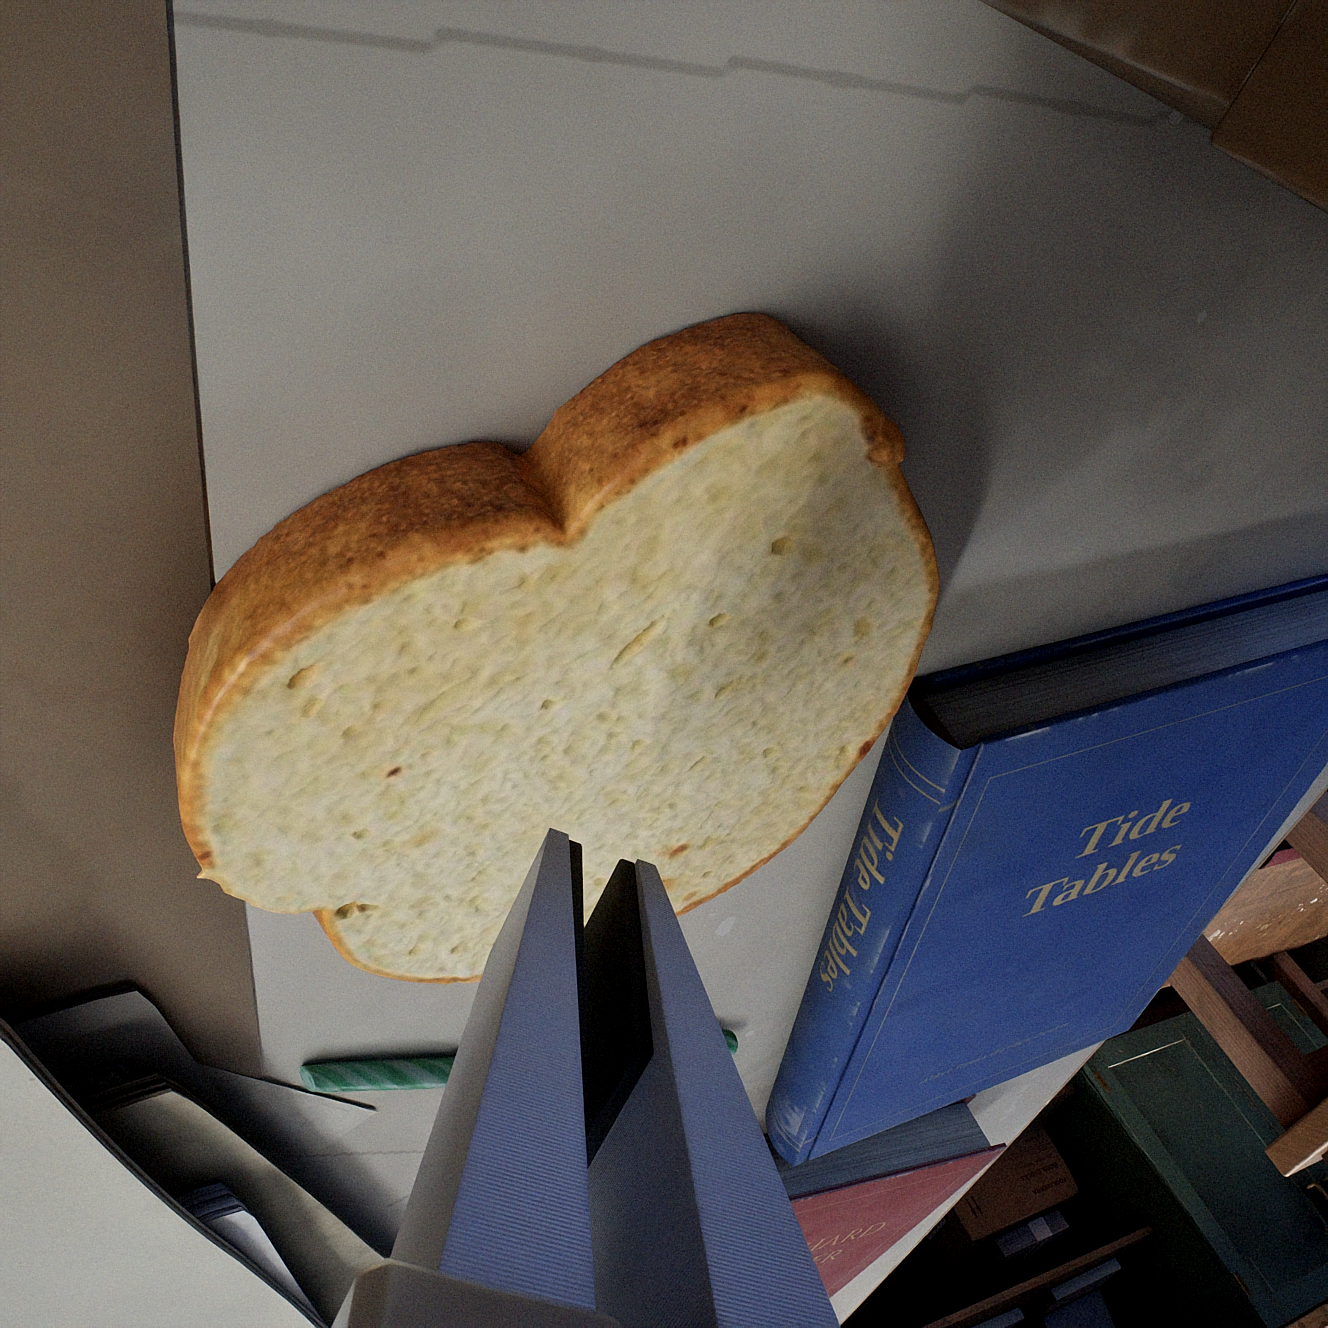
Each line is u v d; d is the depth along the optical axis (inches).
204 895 7.67
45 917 7.22
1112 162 6.40
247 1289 10.31
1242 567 10.06
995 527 8.28
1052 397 7.57
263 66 4.45
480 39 4.70
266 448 5.62
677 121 5.28
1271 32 3.95
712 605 6.38
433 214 5.14
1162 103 6.25
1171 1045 117.84
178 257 4.80
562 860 4.68
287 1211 10.56
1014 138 6.04
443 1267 2.51
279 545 5.73
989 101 5.83
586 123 5.12
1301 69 3.70
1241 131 3.89
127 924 7.57
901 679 7.60
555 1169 2.97
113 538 5.59
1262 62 3.82
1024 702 9.25
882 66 5.47
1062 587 9.15
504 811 6.95
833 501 6.20
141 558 5.73
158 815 7.00
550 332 5.79
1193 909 13.36
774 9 5.08
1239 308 7.67
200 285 4.95
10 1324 9.08
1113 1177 110.80
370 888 6.95
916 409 7.16
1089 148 6.28
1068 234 6.65
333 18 4.43
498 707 6.28
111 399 5.11
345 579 5.32
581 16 4.79
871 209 6.02
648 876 4.89
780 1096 13.74
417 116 4.82
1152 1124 109.49
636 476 5.51
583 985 4.02
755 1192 3.23
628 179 5.38
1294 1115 58.93
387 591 5.41
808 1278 2.98
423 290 5.37
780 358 5.64
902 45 5.43
